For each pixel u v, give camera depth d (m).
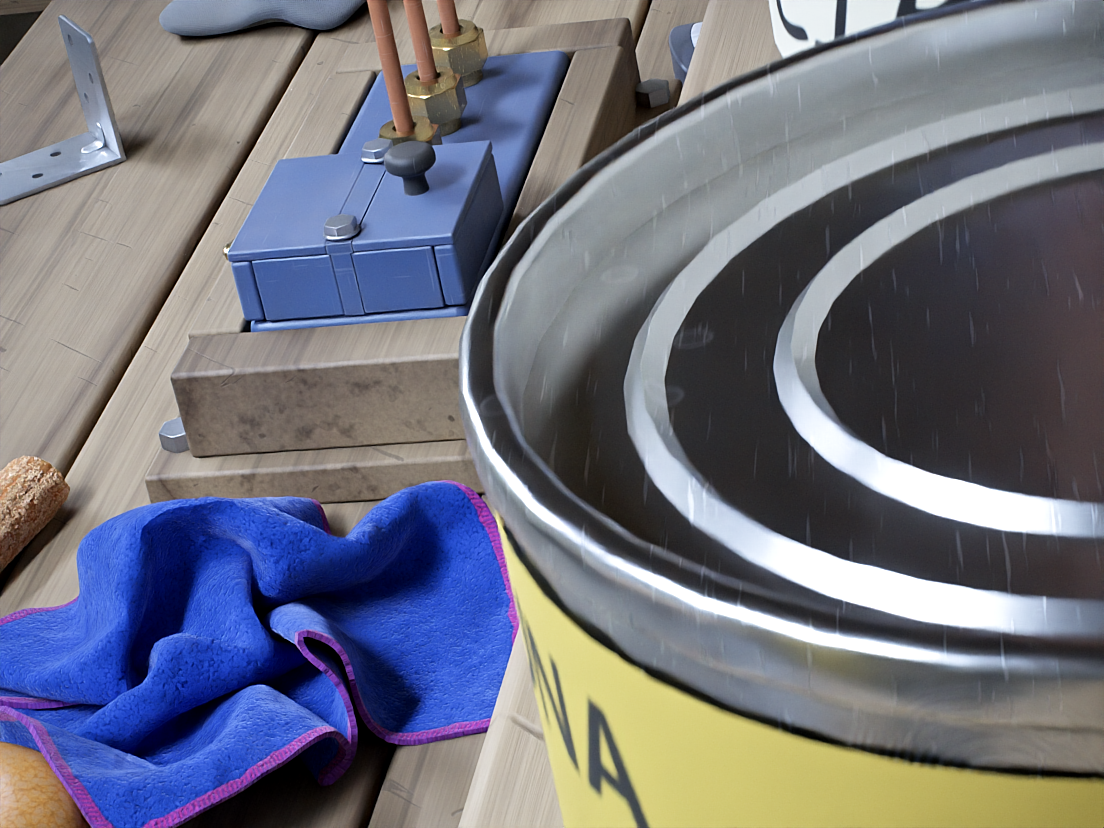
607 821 0.138
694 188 0.163
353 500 1.024
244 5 1.419
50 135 1.359
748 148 0.165
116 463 1.079
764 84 0.164
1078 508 0.127
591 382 0.146
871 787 0.121
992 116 0.163
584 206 0.156
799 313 0.147
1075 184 0.156
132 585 0.922
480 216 1.048
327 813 0.872
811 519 0.132
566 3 1.389
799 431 0.139
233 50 1.411
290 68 1.382
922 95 0.169
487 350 0.142
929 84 0.169
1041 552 0.126
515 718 0.264
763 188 0.162
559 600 0.133
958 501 0.130
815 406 0.138
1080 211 0.153
